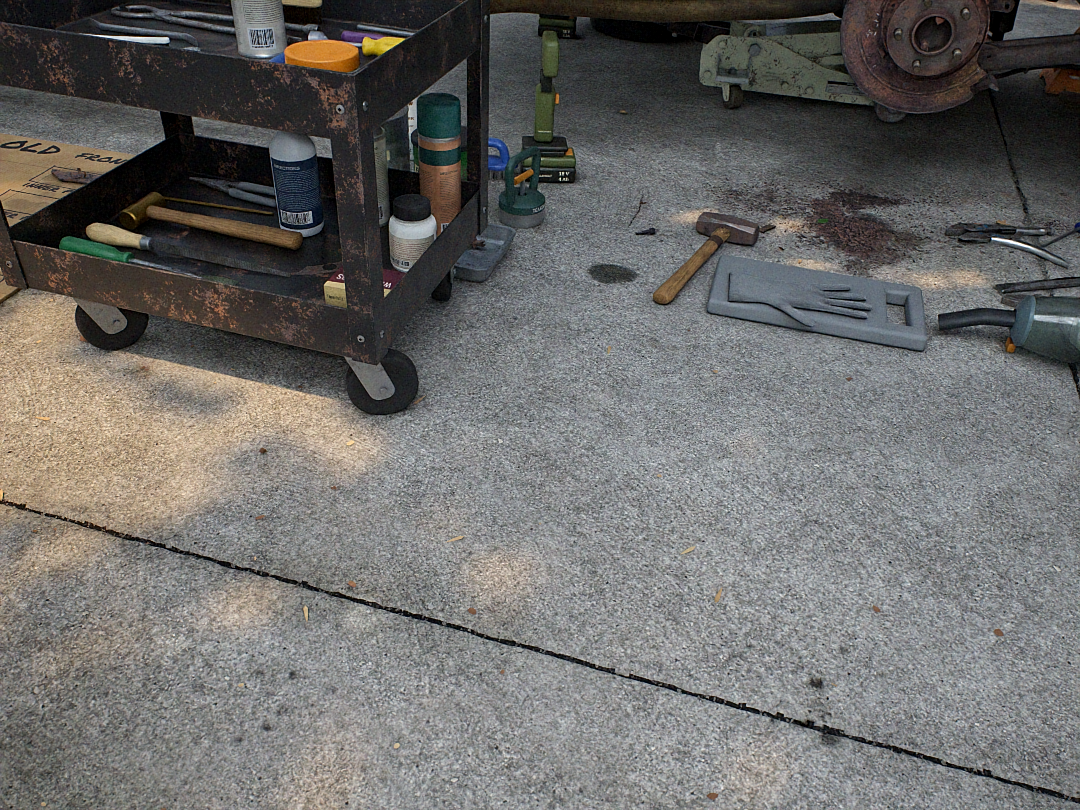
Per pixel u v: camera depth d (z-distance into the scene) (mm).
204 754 854
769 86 2386
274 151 1320
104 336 1353
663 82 2532
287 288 1277
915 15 1576
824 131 2276
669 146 2148
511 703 913
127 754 851
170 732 871
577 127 2221
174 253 1328
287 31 1280
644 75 2575
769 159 2110
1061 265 1737
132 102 1023
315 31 1200
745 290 1533
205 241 1377
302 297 1259
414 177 1450
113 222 1413
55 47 1010
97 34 1229
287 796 825
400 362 1229
